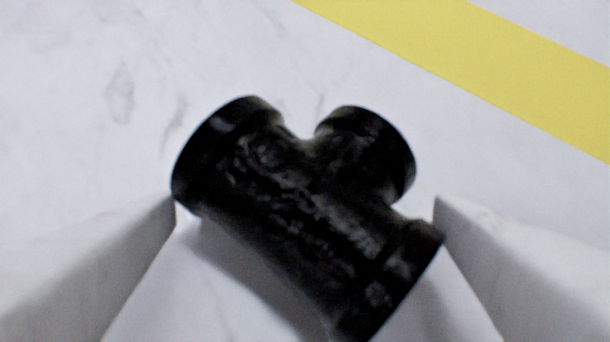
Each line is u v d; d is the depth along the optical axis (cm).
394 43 14.1
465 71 13.6
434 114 12.8
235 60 13.5
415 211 11.3
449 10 14.9
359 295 7.4
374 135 9.1
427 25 14.5
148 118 12.4
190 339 9.7
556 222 11.3
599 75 13.8
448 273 10.6
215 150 8.4
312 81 13.2
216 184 8.6
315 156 8.9
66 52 13.4
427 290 10.4
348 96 13.0
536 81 13.5
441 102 13.0
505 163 12.1
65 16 14.1
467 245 7.8
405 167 9.3
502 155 12.2
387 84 13.3
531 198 11.6
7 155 11.6
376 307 7.2
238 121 8.6
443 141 12.4
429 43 14.1
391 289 7.2
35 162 11.6
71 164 11.6
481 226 7.3
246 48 13.7
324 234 7.9
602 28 14.8
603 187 11.9
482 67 13.7
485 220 7.5
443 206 9.1
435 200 9.7
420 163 12.0
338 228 7.9
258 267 10.5
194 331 9.7
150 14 14.3
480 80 13.5
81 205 11.1
